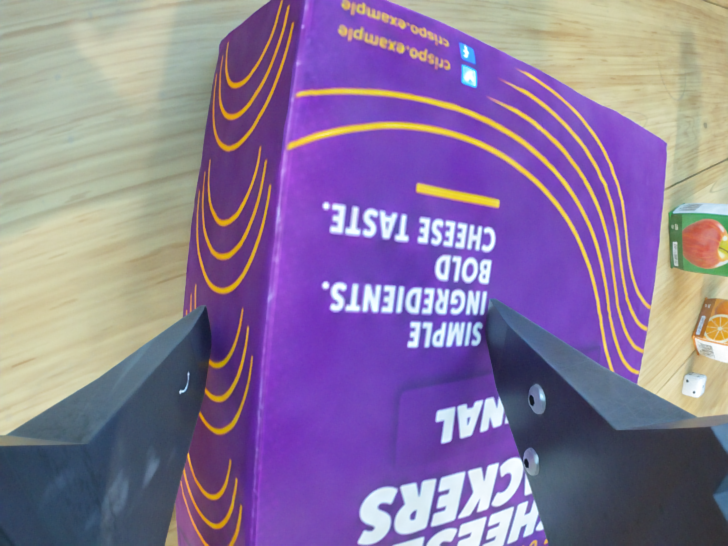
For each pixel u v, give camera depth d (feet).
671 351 1.213
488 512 0.472
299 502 0.356
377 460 0.386
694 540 0.171
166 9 0.459
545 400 0.314
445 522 0.439
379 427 0.382
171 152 0.486
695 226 1.052
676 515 0.187
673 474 0.193
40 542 0.182
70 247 0.441
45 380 0.436
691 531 0.174
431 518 0.428
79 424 0.243
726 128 1.362
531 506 0.515
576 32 0.837
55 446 0.202
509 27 0.735
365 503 0.386
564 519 0.291
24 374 0.424
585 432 0.268
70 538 0.206
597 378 0.288
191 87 0.488
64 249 0.438
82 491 0.221
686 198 1.175
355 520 0.383
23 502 0.175
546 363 0.310
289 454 0.348
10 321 0.413
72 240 0.441
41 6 0.387
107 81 0.439
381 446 0.386
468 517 0.456
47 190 0.421
